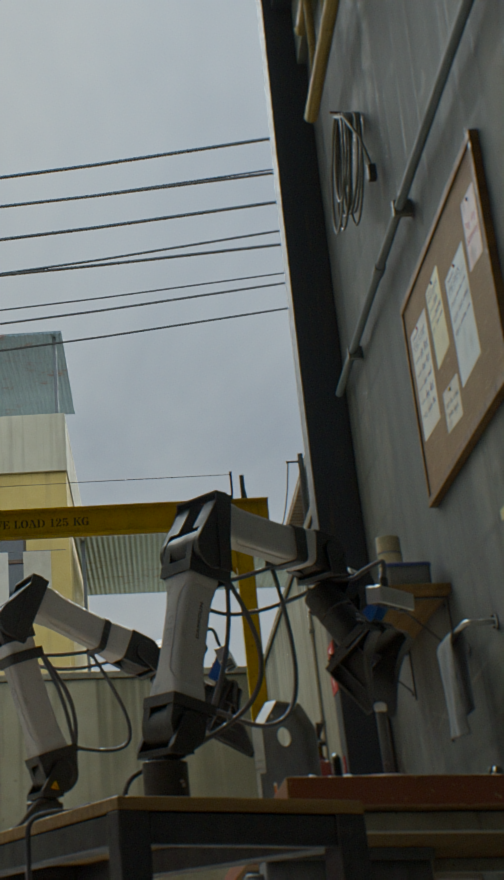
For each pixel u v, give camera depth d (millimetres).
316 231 5409
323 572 2279
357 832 1802
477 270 3107
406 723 4441
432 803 2010
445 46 3352
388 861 2740
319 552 2260
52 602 2583
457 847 2738
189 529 2198
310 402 5155
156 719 2023
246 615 2109
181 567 2122
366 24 4341
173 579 2134
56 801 2452
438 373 3552
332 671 2185
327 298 5301
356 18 4507
